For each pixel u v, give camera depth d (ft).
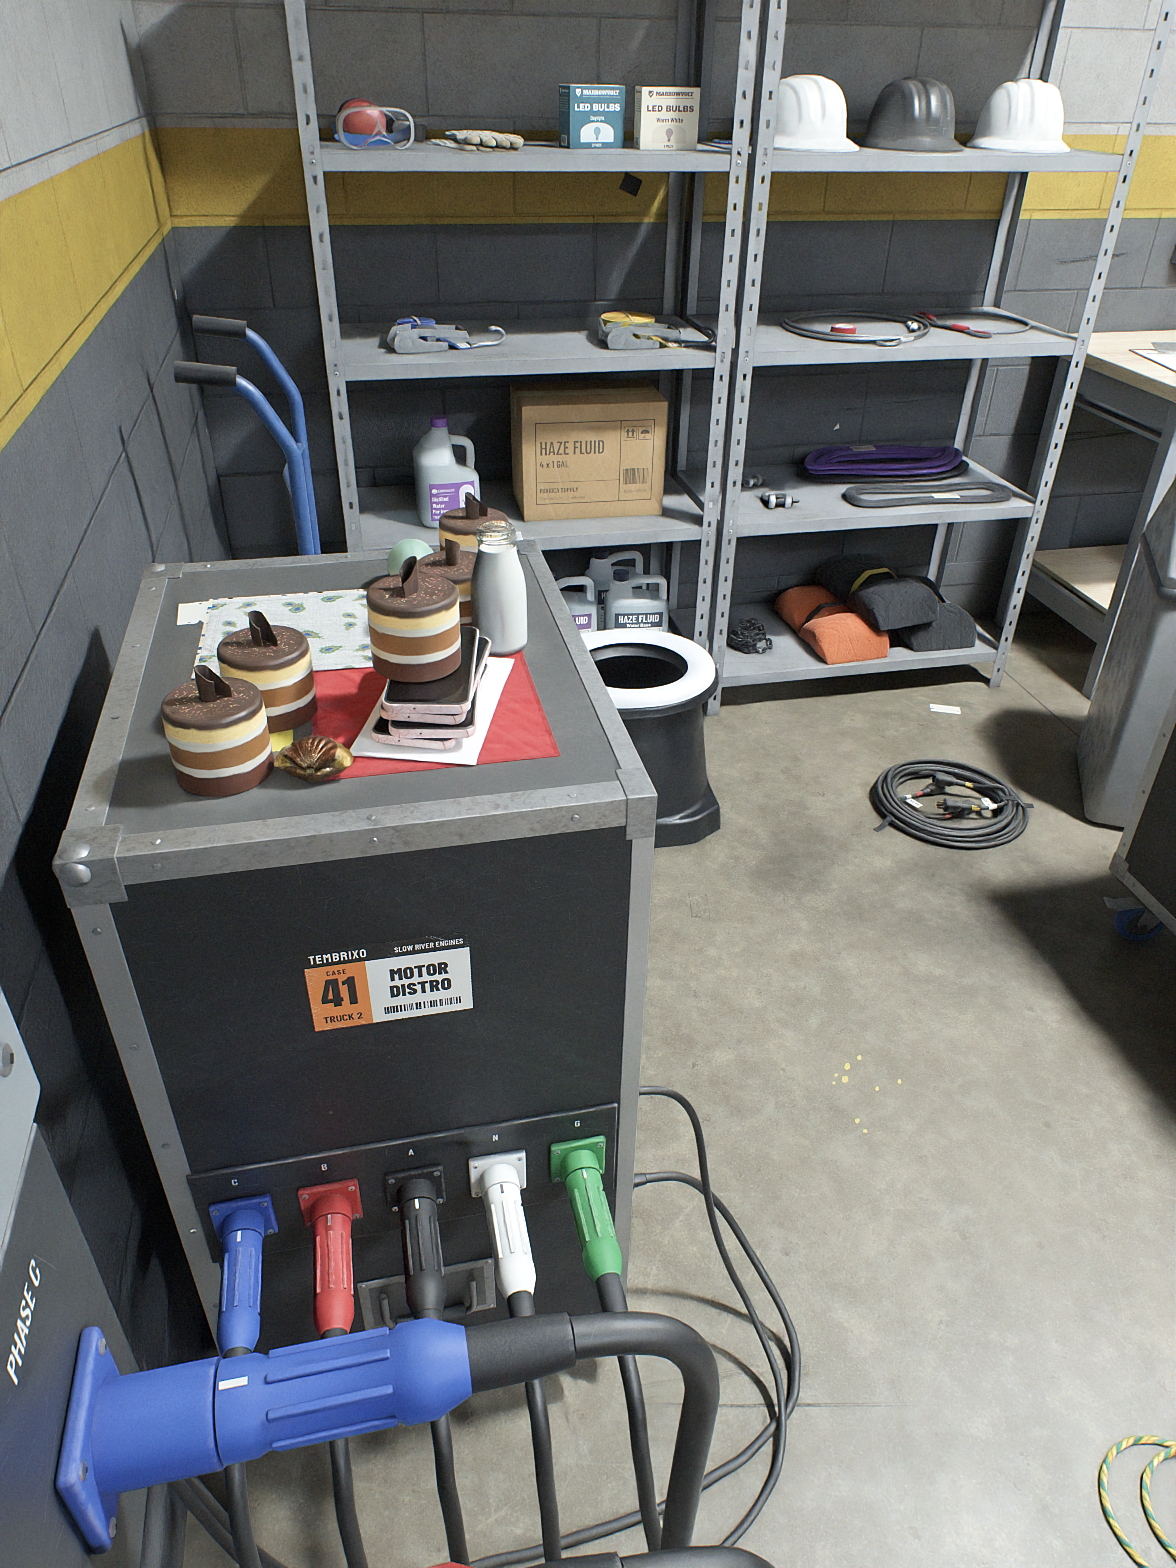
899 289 9.743
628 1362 3.335
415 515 9.073
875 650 10.130
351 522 8.278
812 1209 5.713
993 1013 6.920
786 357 8.319
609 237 8.975
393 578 3.360
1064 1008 6.968
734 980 7.130
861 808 8.806
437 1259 3.569
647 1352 1.574
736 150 7.438
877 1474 4.643
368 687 3.635
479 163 7.150
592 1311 4.590
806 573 11.152
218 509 9.190
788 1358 5.053
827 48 8.562
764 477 10.063
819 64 8.612
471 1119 3.739
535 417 8.530
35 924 3.407
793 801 8.873
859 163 7.665
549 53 8.175
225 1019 3.244
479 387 9.412
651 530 8.875
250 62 7.807
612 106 7.571
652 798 3.124
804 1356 5.062
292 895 3.045
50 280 4.464
